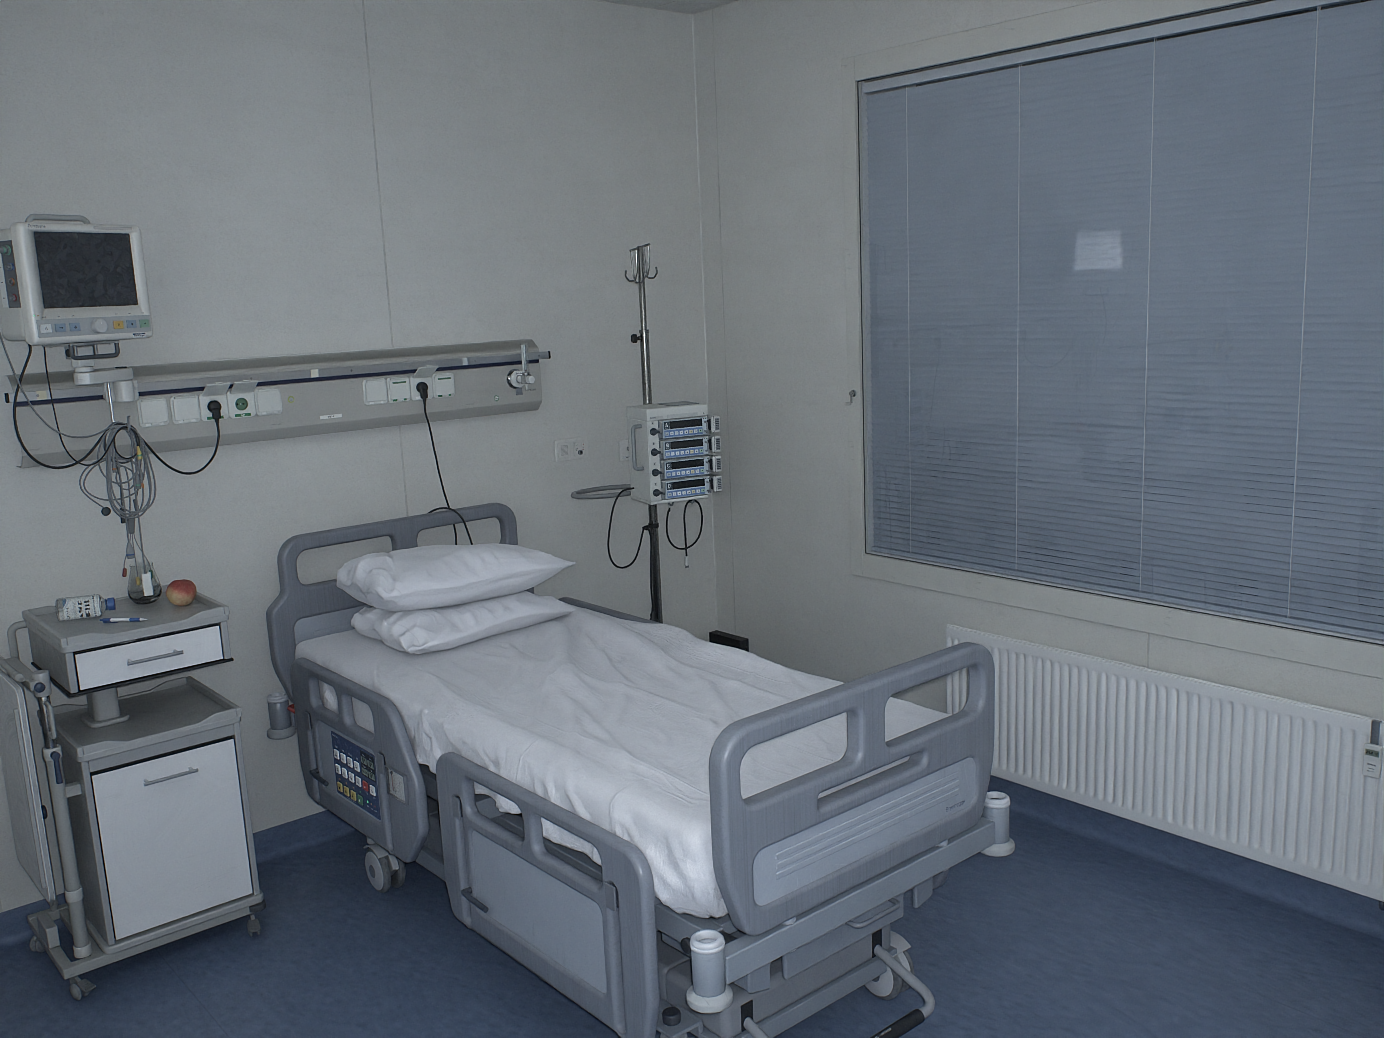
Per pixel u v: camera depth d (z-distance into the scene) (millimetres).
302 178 3921
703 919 2538
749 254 4830
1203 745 3574
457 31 4211
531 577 3858
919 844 2744
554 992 3248
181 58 3639
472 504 4474
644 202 4819
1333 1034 2925
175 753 3384
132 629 3263
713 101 4849
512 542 4388
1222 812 3561
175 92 3640
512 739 2927
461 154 4277
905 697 4567
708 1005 2354
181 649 3356
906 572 4452
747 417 4987
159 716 3493
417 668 3454
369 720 3468
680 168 4915
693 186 4970
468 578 3726
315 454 4060
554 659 3407
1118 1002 3095
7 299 3154
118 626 3324
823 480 4715
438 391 4201
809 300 4623
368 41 4009
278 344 3935
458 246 4312
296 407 3896
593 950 2651
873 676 2608
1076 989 3160
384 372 4085
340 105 3974
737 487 5100
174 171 3665
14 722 3197
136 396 3534
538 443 4629
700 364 5106
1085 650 3940
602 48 4606
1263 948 3311
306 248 3957
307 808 4191
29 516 3519
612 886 2530
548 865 2728
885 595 4564
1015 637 4142
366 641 3811
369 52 4016
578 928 2684
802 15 4428
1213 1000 3085
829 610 4801
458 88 4240
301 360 3912
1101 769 3855
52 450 3447
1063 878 3747
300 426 3913
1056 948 3358
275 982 3348
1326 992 3096
